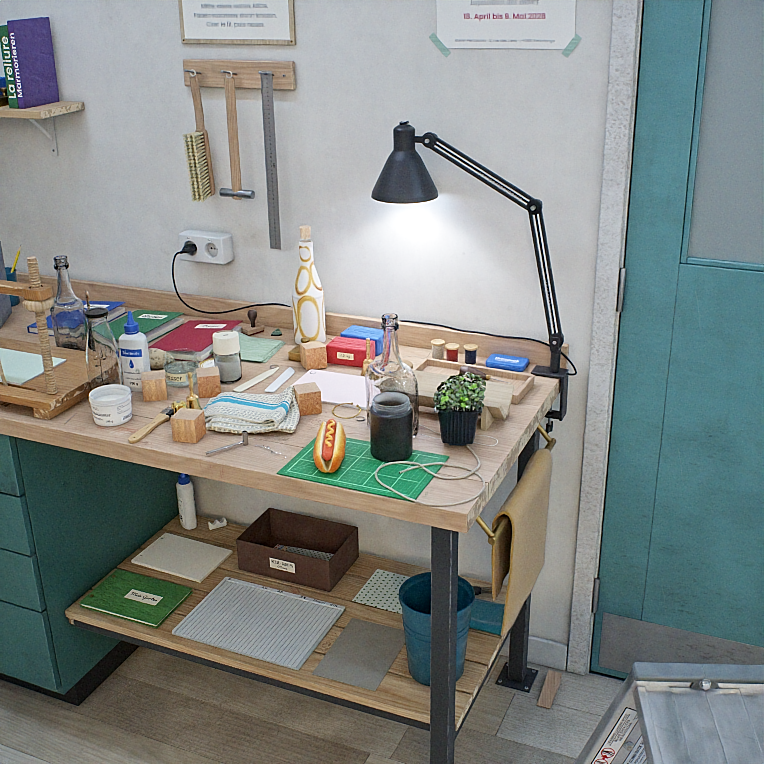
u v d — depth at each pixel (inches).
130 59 97.44
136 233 104.98
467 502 68.28
